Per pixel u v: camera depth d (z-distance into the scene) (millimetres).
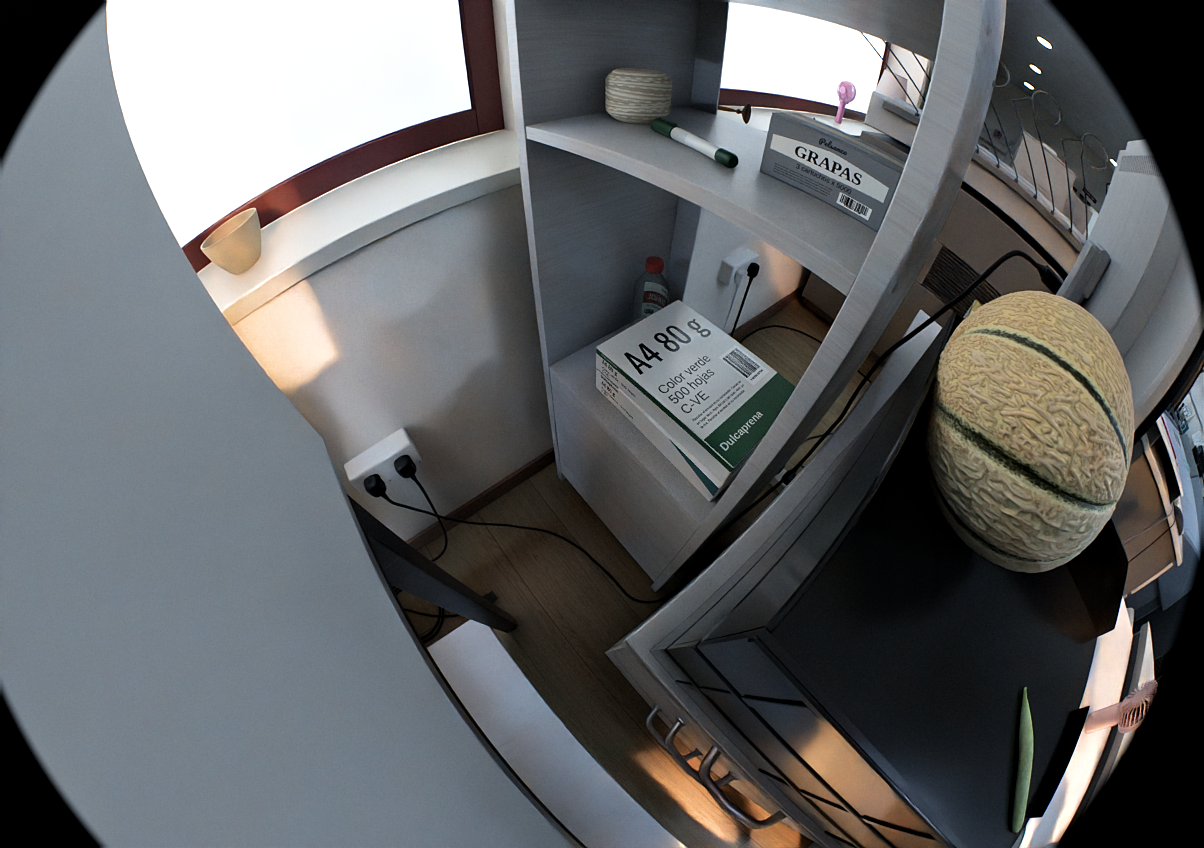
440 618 969
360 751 72
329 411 591
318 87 381
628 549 1002
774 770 147
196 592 55
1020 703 77
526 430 1039
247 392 146
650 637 255
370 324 542
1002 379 90
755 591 141
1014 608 114
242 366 152
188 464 76
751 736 149
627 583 1027
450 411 800
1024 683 84
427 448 830
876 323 271
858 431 347
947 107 85
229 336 147
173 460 68
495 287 654
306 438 211
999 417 91
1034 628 101
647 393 604
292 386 509
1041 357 73
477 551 1082
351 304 496
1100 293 91
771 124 257
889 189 214
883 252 175
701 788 687
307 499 162
